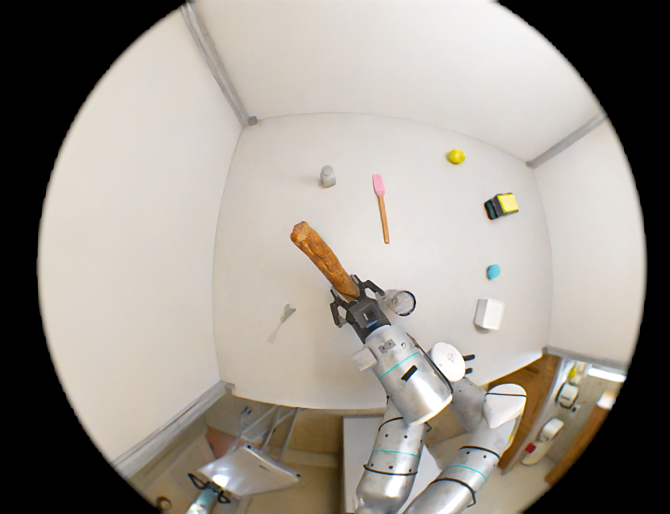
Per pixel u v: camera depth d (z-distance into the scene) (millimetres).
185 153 397
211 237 633
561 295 587
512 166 734
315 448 1297
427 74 430
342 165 697
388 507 116
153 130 228
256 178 687
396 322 647
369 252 667
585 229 377
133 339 237
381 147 709
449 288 661
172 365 363
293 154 699
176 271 441
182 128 339
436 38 236
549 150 501
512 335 646
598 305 263
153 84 128
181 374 392
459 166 713
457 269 668
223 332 631
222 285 647
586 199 325
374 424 1174
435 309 653
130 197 229
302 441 1304
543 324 651
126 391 153
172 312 410
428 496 109
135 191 241
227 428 1285
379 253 668
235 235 665
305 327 641
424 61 367
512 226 694
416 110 658
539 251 689
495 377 629
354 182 690
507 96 359
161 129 256
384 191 671
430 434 1321
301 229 390
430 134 726
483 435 190
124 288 232
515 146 655
